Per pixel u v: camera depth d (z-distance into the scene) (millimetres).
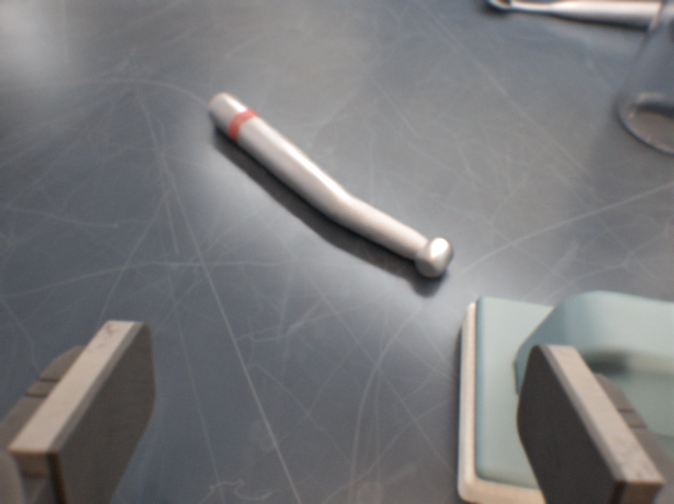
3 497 66
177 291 193
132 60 292
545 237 224
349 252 211
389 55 315
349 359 180
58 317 183
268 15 337
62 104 262
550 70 317
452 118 277
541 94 298
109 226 211
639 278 213
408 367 179
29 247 202
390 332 188
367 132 264
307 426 164
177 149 245
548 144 268
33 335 177
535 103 292
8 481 68
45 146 240
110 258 201
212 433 160
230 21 329
